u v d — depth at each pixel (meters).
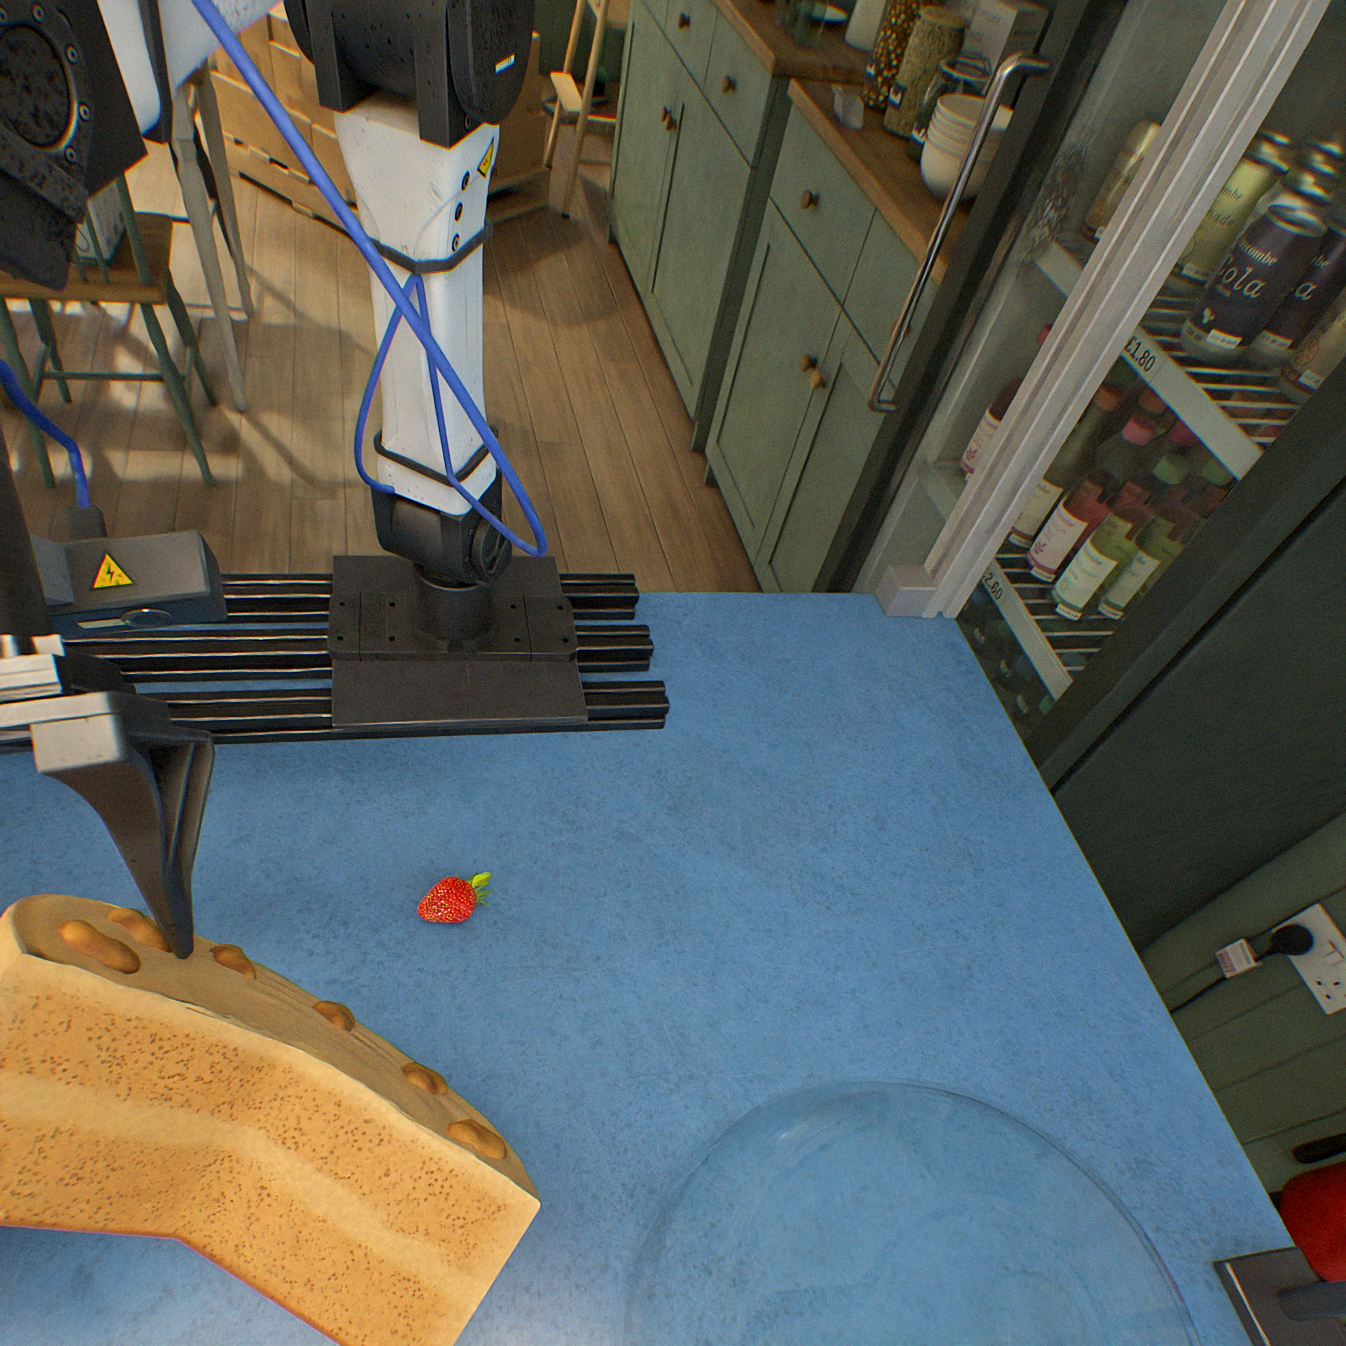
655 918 0.614
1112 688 0.837
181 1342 0.438
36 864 0.573
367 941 0.575
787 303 1.858
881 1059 0.578
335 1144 0.291
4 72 0.191
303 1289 0.286
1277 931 1.277
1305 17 0.471
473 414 0.289
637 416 2.628
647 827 0.657
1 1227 0.455
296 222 3.027
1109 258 0.597
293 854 0.603
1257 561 0.715
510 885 0.613
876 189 1.469
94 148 0.224
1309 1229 1.123
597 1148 0.521
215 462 2.236
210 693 0.633
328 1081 0.292
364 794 0.639
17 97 0.196
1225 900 1.396
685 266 2.447
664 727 0.716
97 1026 0.236
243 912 0.574
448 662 0.674
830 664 0.787
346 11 0.345
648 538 2.301
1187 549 0.744
